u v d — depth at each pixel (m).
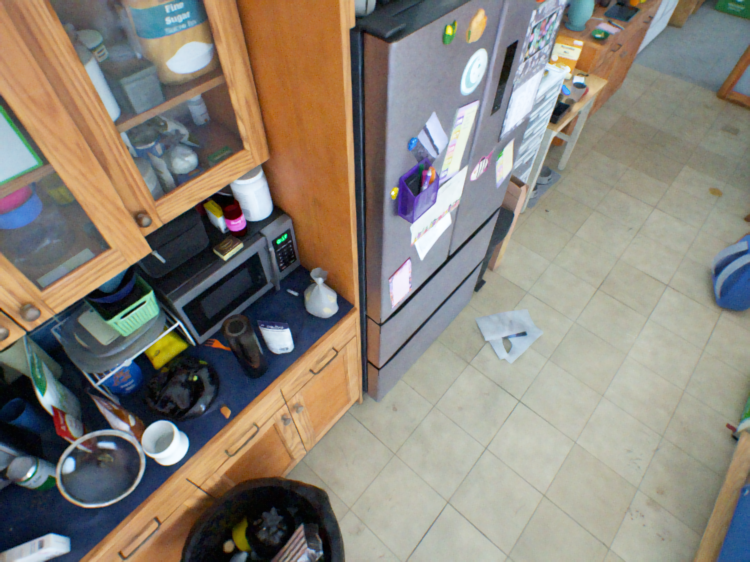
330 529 1.324
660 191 3.180
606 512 1.939
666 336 2.469
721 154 3.441
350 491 1.980
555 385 2.290
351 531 1.886
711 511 1.944
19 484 1.064
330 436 2.124
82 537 1.081
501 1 0.976
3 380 1.210
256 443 1.504
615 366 2.357
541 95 2.093
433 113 1.014
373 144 0.971
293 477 2.013
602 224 2.978
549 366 2.354
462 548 1.853
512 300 2.603
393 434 2.133
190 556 1.280
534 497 1.972
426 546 1.856
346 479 2.010
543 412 2.204
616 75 3.474
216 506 1.357
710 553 1.747
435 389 2.271
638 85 4.025
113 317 1.238
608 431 2.151
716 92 3.972
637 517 1.928
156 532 1.274
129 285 1.127
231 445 1.341
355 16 0.833
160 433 1.179
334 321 1.456
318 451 2.082
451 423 2.167
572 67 2.706
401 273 1.403
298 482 1.411
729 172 3.314
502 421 2.175
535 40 1.231
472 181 1.461
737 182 3.247
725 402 2.243
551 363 2.364
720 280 2.499
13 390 1.195
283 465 1.849
